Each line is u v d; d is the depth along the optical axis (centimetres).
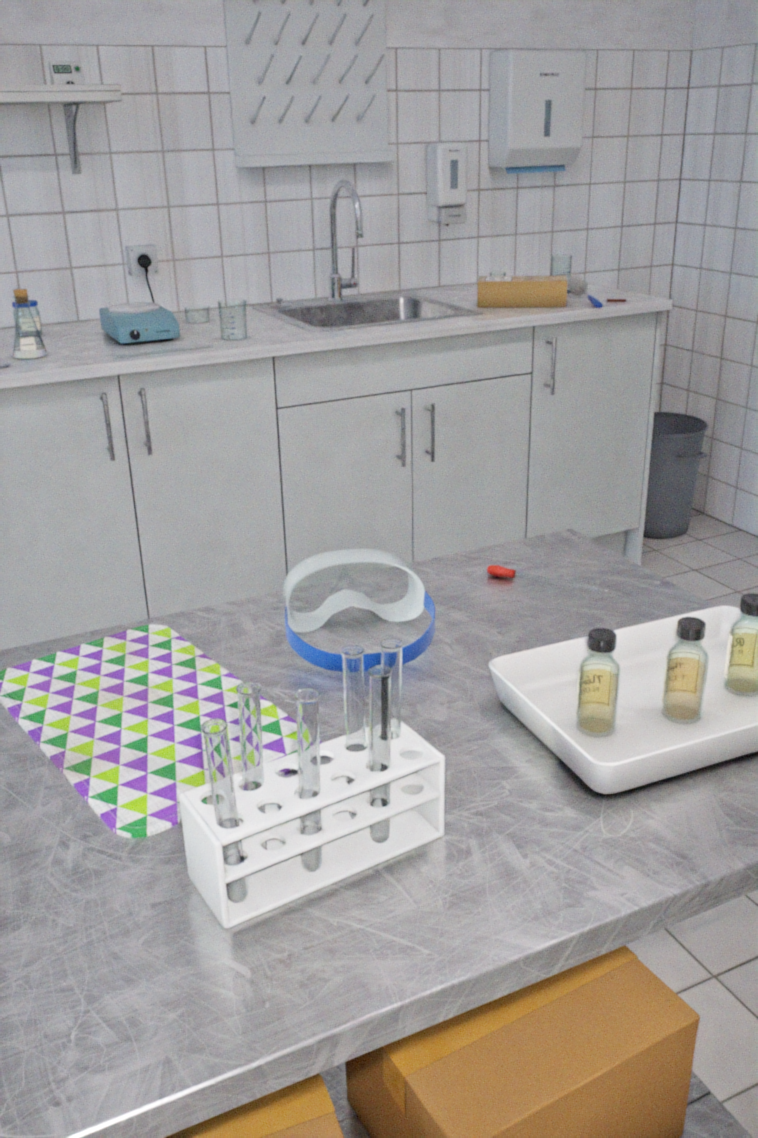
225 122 294.1
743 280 351.5
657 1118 121.3
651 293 381.6
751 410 359.7
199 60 285.3
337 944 70.0
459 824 81.7
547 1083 110.1
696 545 362.7
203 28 282.8
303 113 301.4
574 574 126.4
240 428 264.9
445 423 291.6
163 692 101.4
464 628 113.5
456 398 290.2
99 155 282.6
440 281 341.9
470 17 314.5
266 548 280.6
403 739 79.7
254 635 113.2
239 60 288.5
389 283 334.0
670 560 350.9
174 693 101.1
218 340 263.4
